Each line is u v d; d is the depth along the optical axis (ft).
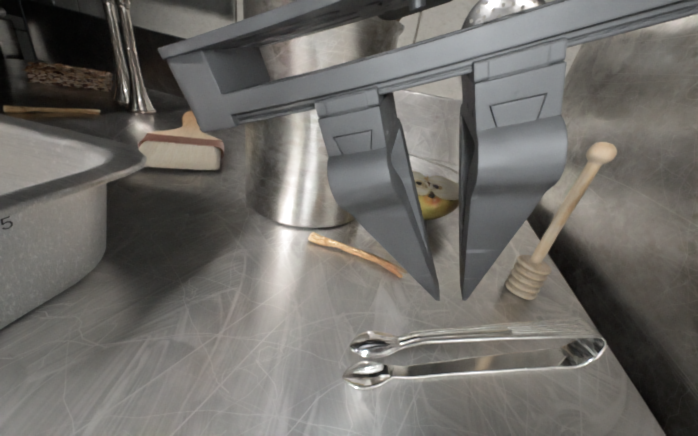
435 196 0.881
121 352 0.453
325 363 0.482
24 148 0.567
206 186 0.946
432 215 0.900
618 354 0.703
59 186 0.414
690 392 0.547
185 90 0.320
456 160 1.690
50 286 0.484
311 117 0.685
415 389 0.472
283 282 0.623
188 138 1.148
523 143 0.257
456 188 0.972
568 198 0.631
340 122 0.298
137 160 0.524
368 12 0.338
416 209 0.419
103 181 0.455
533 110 0.262
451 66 0.270
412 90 1.682
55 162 0.568
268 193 0.791
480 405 0.471
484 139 0.268
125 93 1.561
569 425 0.474
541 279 0.691
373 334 0.444
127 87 1.561
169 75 1.906
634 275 0.714
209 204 0.853
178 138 1.128
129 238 0.673
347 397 0.443
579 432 0.468
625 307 0.715
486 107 0.267
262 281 0.617
